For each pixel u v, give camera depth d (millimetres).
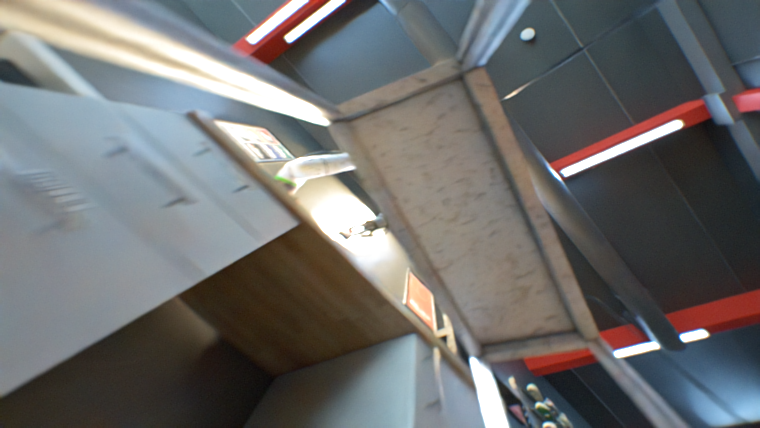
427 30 2112
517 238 602
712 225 2995
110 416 547
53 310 230
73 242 273
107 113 418
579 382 4019
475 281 655
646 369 3788
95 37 141
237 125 1860
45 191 283
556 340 661
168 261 335
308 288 710
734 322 3038
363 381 637
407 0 2057
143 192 374
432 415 534
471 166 559
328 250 660
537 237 572
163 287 310
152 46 159
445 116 531
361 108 509
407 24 2155
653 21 2336
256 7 2786
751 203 2838
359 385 631
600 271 2736
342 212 2286
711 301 3312
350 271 674
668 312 3435
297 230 650
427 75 476
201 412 663
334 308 723
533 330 685
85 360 573
